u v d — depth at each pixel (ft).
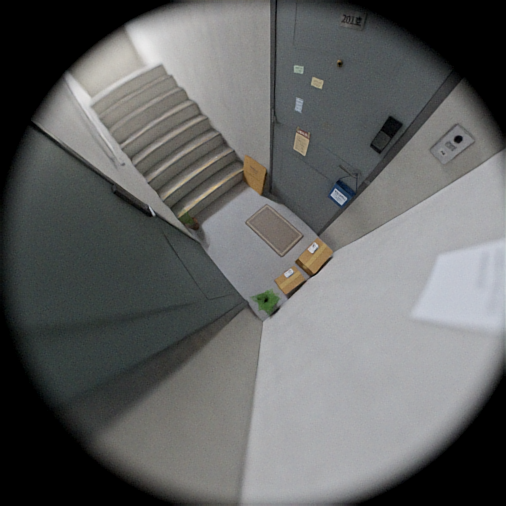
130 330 0.724
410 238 1.355
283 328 2.658
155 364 0.670
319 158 2.828
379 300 1.125
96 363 0.395
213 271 4.178
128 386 0.431
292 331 2.202
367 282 1.575
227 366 1.387
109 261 0.920
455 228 0.741
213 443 0.519
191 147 4.861
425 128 0.965
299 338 1.803
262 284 5.104
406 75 0.698
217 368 1.234
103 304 0.649
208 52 1.937
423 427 0.208
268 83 2.023
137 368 0.574
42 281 0.342
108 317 0.627
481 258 0.418
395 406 0.358
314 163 3.057
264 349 2.363
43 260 0.385
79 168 1.033
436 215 1.100
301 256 4.634
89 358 0.381
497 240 0.350
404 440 0.217
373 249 2.190
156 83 3.399
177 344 1.022
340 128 1.923
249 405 1.063
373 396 0.483
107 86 3.549
